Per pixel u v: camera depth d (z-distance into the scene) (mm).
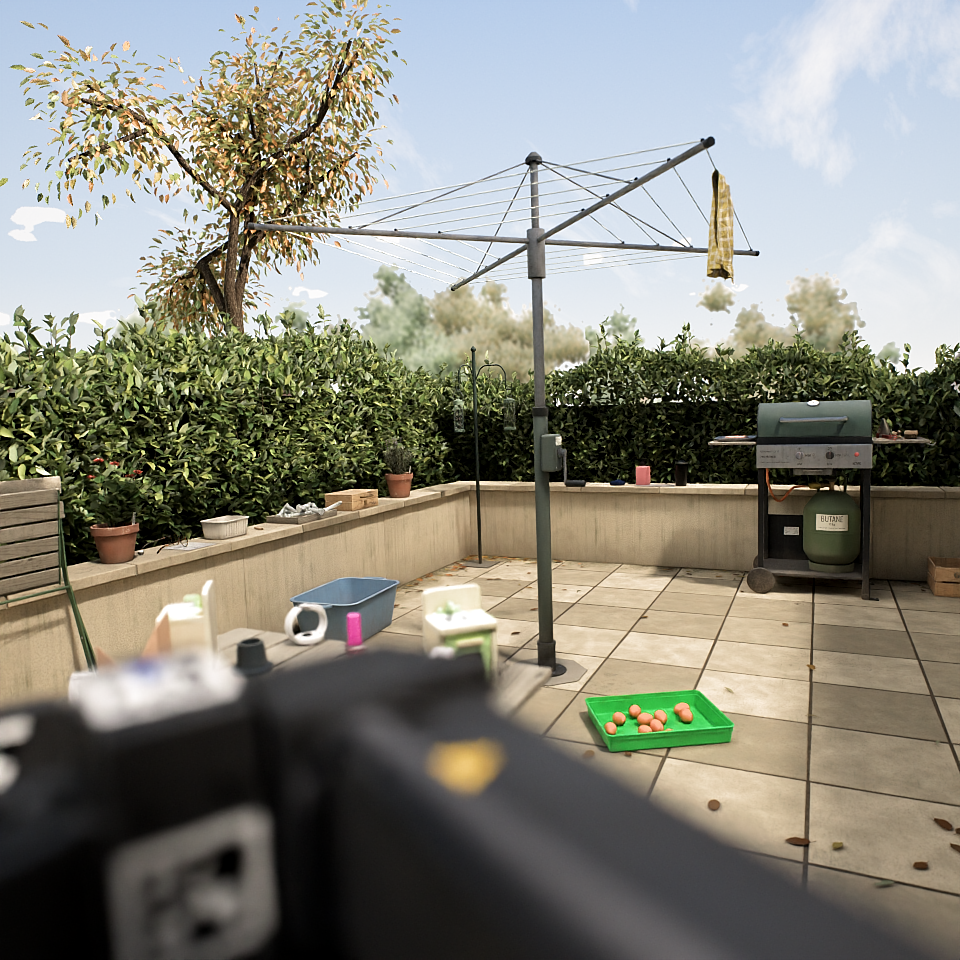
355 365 4961
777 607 3836
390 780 123
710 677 2882
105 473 3193
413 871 122
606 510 5055
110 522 2838
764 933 94
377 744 142
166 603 2950
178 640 1019
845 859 1708
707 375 5106
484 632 960
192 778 155
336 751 143
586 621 3707
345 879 149
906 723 2412
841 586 4225
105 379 3241
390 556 4498
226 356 4075
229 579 3267
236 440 3962
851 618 3601
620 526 5023
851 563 4149
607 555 5082
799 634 3377
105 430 3128
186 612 1046
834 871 1665
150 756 150
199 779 156
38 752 224
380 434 5078
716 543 4756
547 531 2935
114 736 147
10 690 2377
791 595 4068
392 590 3711
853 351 5021
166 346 3504
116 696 168
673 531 4869
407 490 4737
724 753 2249
